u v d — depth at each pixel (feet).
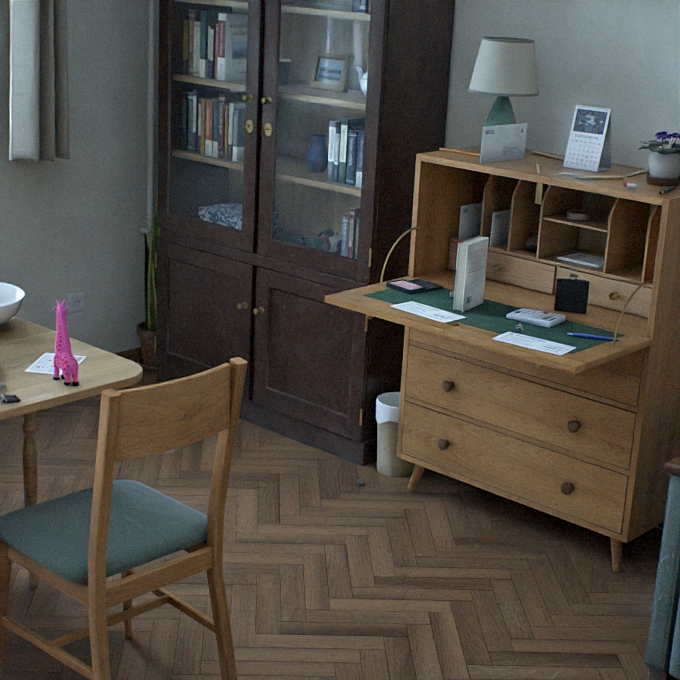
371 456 15.096
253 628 11.380
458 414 13.611
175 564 9.576
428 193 13.539
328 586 12.190
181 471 14.627
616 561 12.738
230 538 13.059
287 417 15.713
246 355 15.949
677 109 12.871
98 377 10.082
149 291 17.702
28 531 9.583
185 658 10.853
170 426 8.927
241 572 12.372
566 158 12.965
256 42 14.844
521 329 11.918
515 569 12.716
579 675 10.904
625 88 13.211
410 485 14.385
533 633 11.538
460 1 14.371
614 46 13.207
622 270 12.952
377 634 11.386
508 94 13.028
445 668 10.906
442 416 13.751
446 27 14.326
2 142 16.069
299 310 15.219
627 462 12.312
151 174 17.679
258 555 12.731
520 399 13.021
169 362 16.986
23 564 9.709
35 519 9.763
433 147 14.653
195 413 9.069
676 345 12.297
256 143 15.154
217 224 15.888
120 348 18.280
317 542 13.069
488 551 13.066
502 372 13.138
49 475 14.340
